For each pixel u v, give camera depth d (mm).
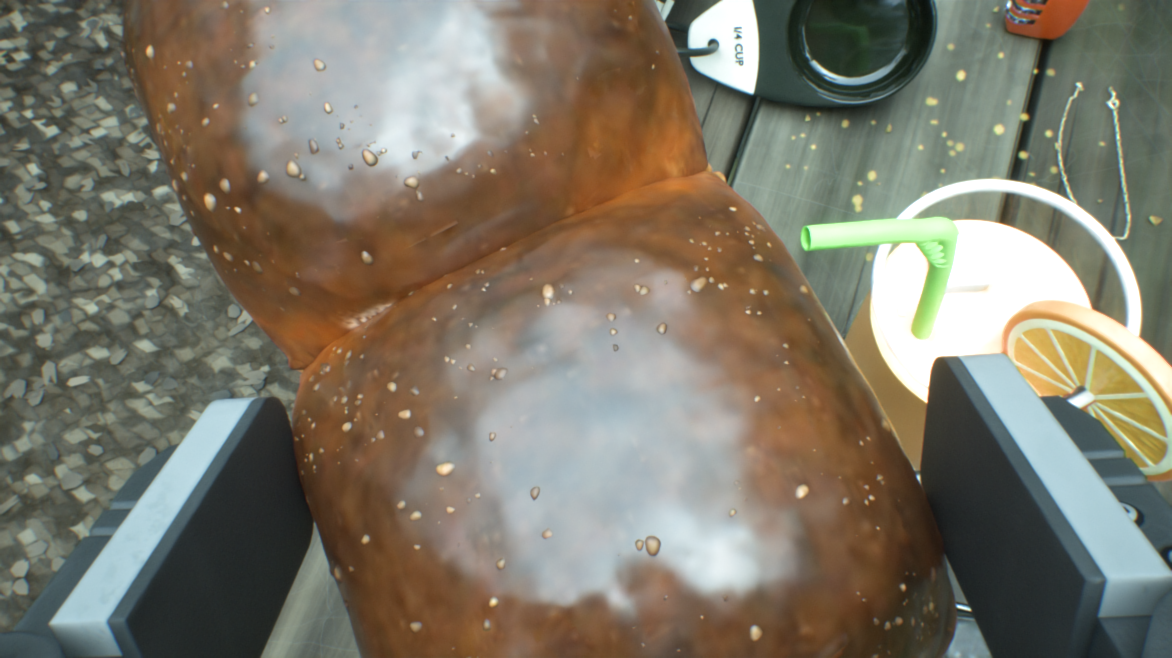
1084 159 397
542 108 102
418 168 99
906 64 405
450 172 100
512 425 90
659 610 85
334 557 100
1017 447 83
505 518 88
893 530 91
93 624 74
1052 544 74
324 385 106
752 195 402
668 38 115
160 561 80
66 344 1215
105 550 82
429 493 91
